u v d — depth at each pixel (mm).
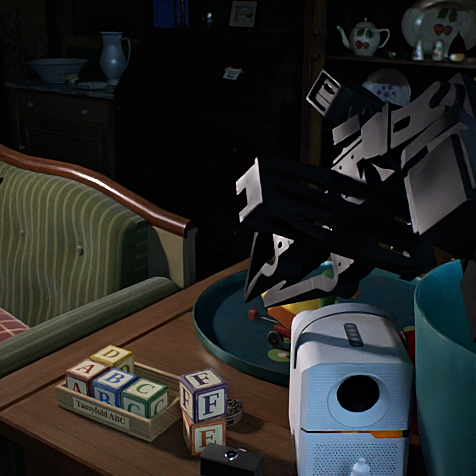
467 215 335
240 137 3165
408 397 725
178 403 901
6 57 4422
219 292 1276
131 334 1132
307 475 753
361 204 459
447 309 757
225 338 1110
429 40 3006
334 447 742
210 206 3373
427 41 3007
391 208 452
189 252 1566
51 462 961
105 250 1592
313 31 2953
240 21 3498
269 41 3210
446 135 396
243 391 974
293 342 784
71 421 905
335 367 712
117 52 3908
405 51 3118
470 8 2893
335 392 727
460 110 364
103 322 1392
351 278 514
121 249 1577
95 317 1394
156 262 1618
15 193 1751
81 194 1644
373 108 500
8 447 1251
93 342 1106
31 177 1746
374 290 1285
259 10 3414
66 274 1681
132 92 3467
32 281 1753
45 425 897
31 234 1740
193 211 3437
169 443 862
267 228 459
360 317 809
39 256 1720
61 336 1323
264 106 3050
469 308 343
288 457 837
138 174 3588
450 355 587
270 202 444
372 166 462
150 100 3423
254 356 1056
